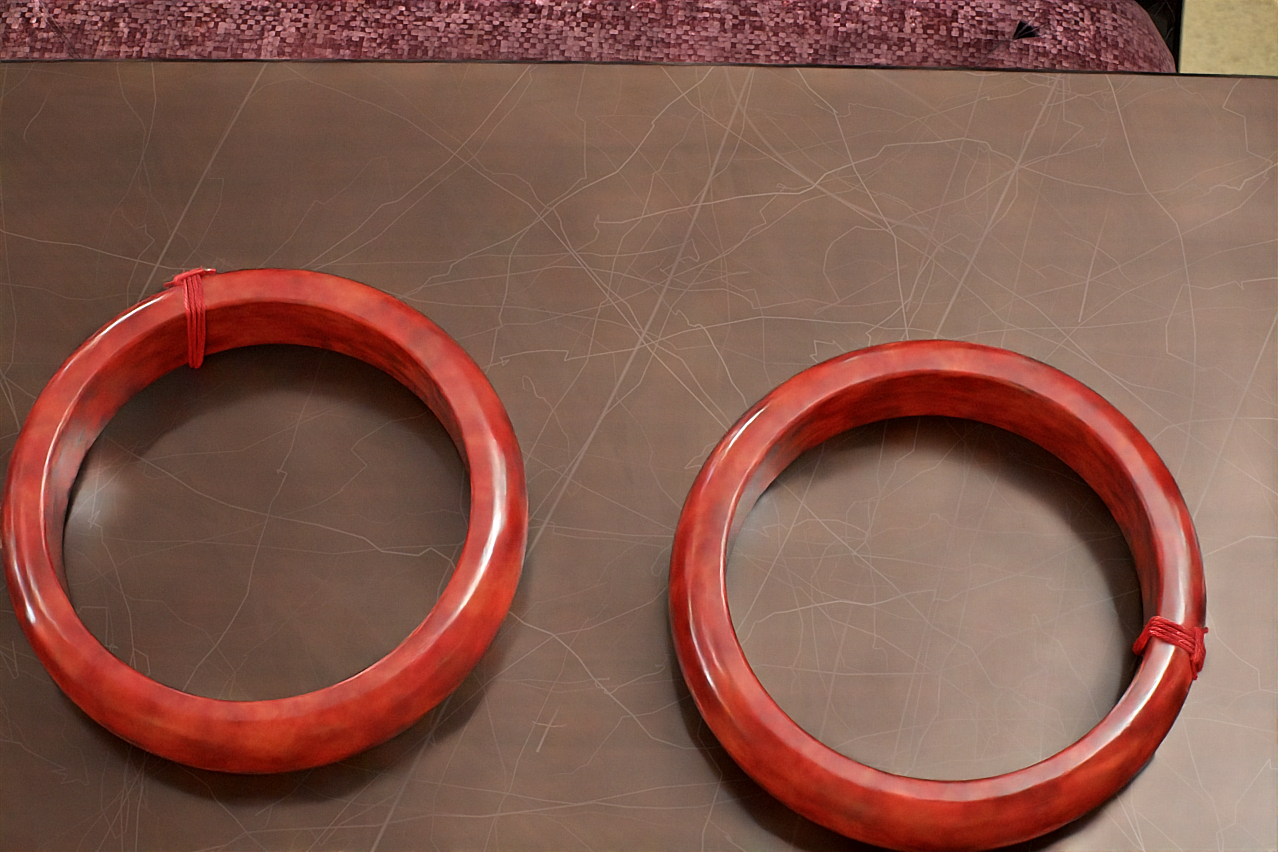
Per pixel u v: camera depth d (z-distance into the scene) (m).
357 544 0.385
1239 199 0.408
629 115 0.414
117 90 0.416
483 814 0.368
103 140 0.413
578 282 0.402
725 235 0.405
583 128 0.413
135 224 0.407
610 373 0.396
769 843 0.366
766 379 0.395
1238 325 0.399
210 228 0.406
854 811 0.354
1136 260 0.403
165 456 0.391
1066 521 0.386
